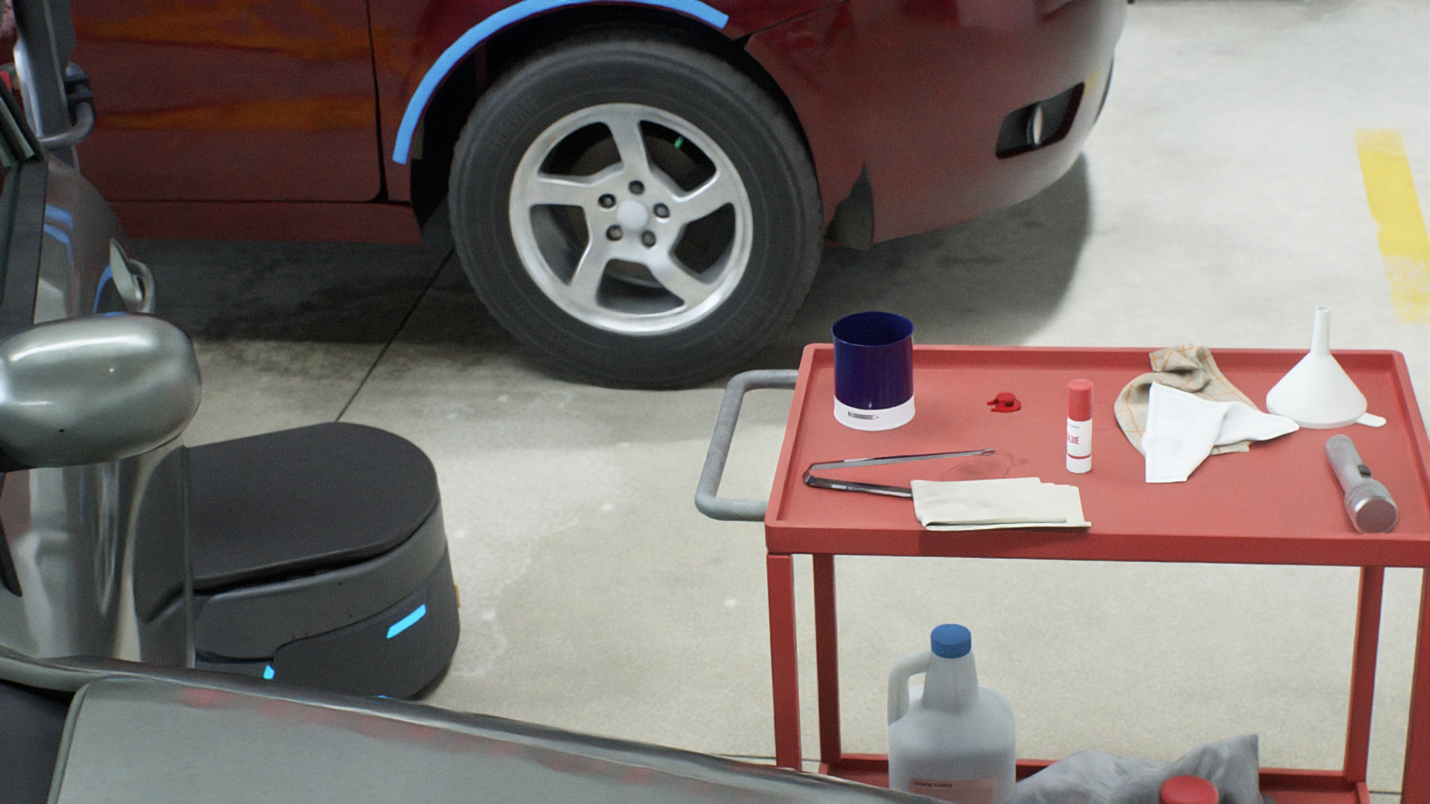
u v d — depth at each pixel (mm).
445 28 4131
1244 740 2758
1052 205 5162
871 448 2458
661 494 4068
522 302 4386
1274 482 2345
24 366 2038
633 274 4945
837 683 2824
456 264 5048
